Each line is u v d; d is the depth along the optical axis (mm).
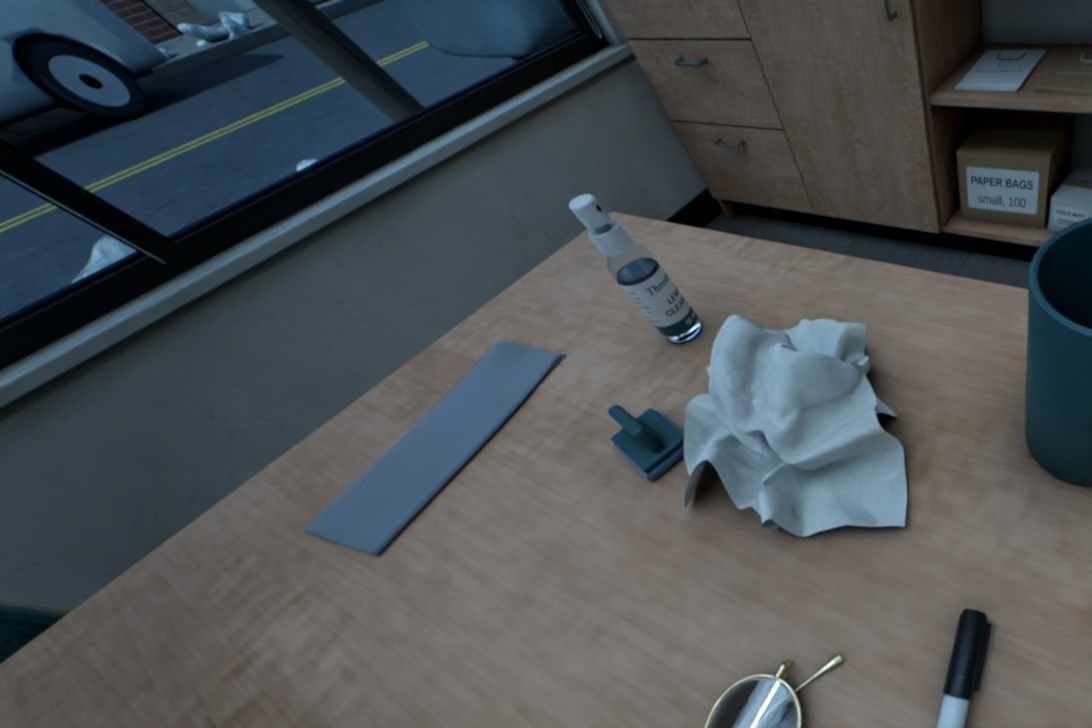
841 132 1348
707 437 255
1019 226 1434
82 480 914
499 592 227
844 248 1687
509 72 1301
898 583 203
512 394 303
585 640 208
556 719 191
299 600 240
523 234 1397
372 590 237
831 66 1205
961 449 236
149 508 990
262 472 297
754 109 1411
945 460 234
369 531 256
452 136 1203
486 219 1312
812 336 284
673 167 1722
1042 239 1384
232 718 210
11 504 861
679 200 1782
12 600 892
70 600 944
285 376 1091
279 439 1114
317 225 1049
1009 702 173
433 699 202
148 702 220
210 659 228
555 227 1461
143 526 990
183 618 243
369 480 278
